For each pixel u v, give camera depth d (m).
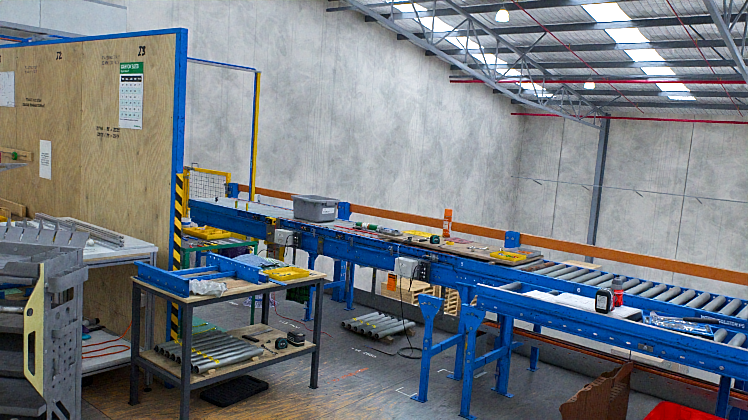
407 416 3.653
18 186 5.166
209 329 4.409
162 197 3.720
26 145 5.017
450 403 3.879
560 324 3.316
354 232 5.119
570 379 4.436
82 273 2.776
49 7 7.816
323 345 4.754
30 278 2.530
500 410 3.832
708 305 3.437
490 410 3.821
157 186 3.751
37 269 2.530
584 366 4.550
